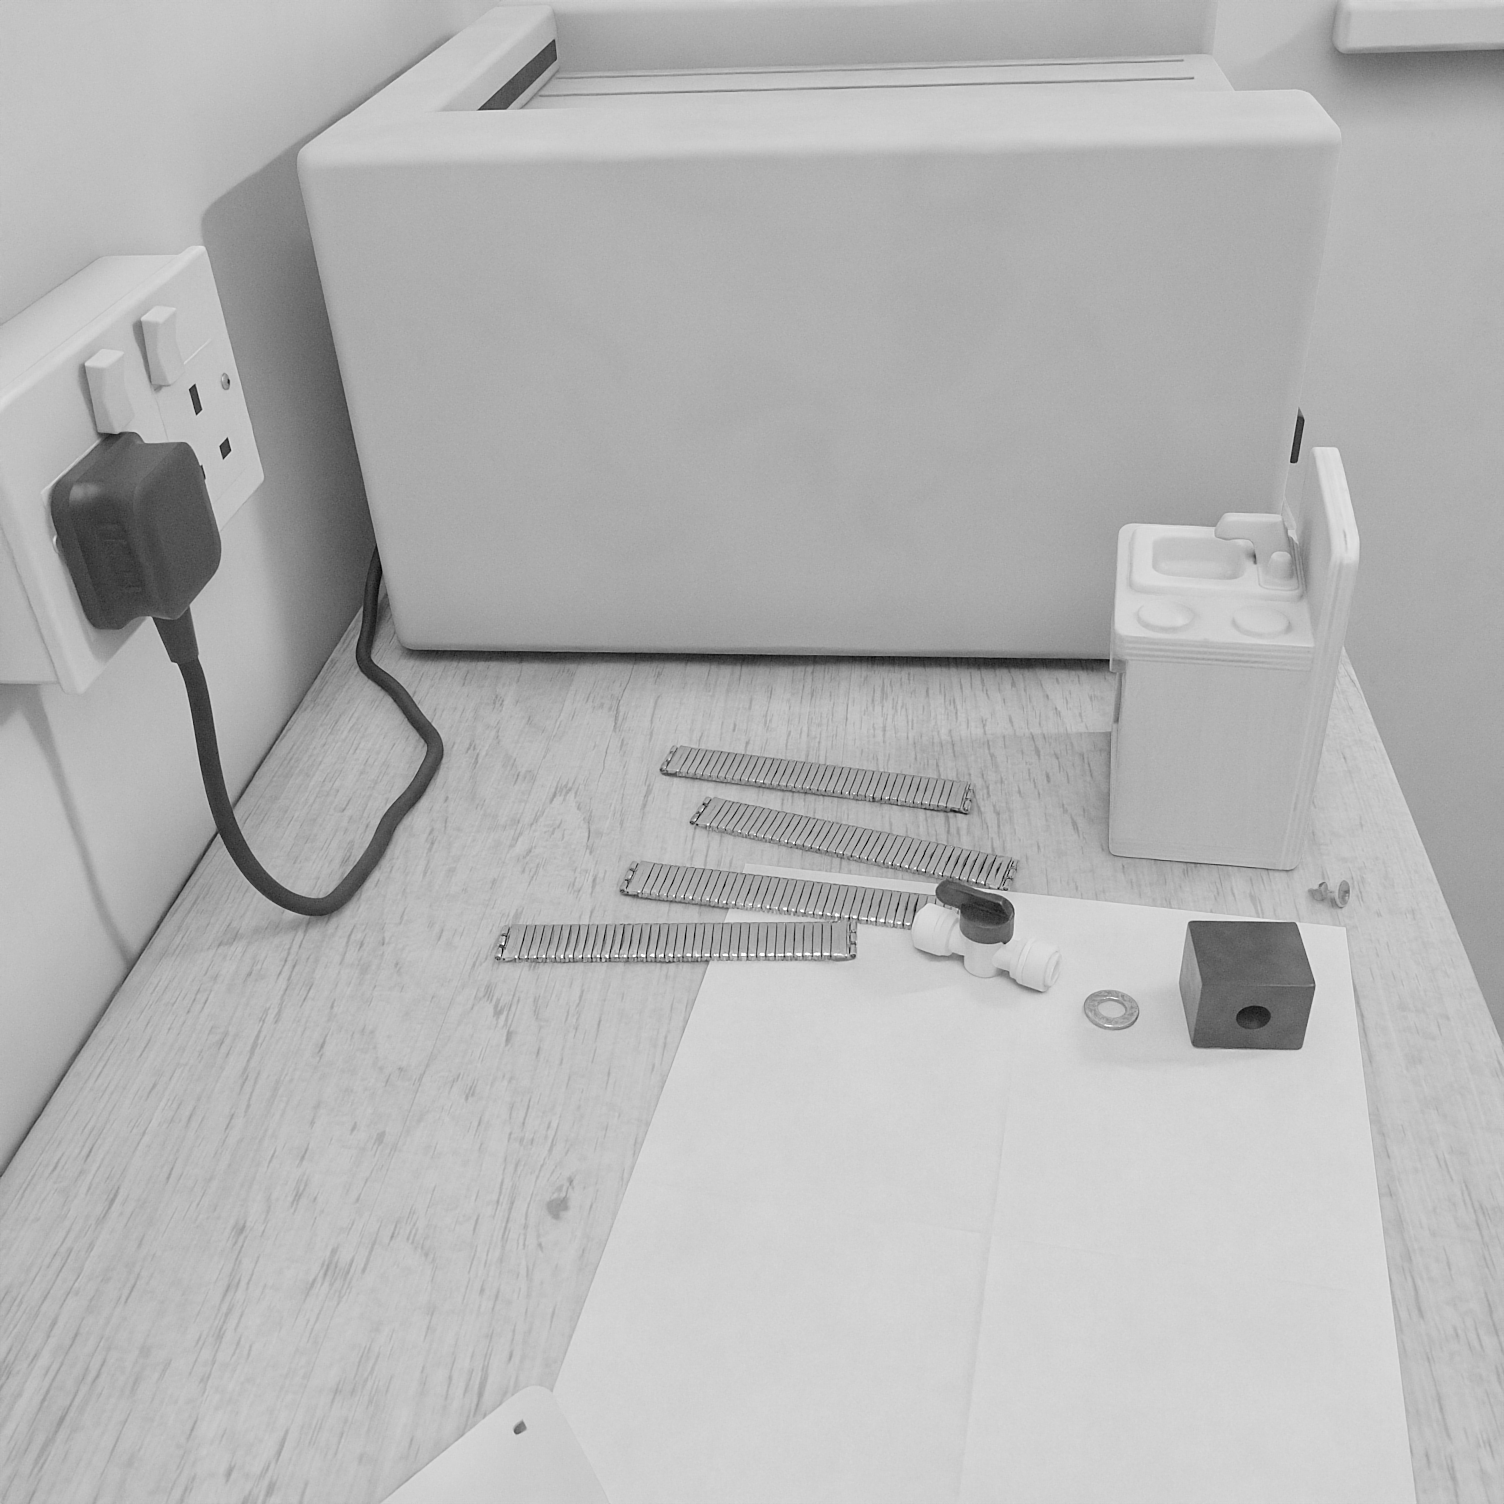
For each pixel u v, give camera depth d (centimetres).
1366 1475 36.6
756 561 64.4
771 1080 47.8
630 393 60.6
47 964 49.2
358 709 66.6
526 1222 43.9
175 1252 43.6
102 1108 48.3
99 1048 50.4
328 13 69.9
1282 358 57.2
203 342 51.0
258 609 63.9
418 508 64.6
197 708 48.3
